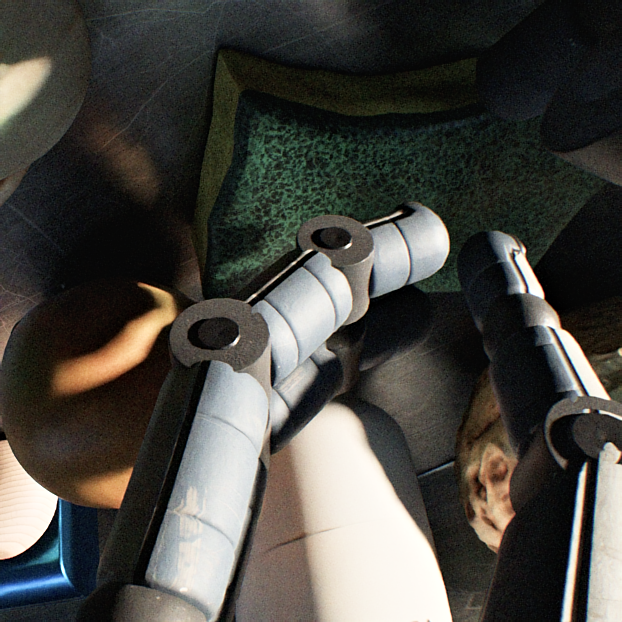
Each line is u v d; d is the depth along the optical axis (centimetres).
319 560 18.8
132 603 8.0
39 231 17.9
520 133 11.5
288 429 12.4
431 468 31.5
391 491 19.6
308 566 18.9
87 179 16.4
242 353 10.1
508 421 10.0
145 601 7.9
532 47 8.8
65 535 25.4
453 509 29.4
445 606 17.9
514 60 9.2
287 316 10.6
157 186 16.6
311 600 18.2
